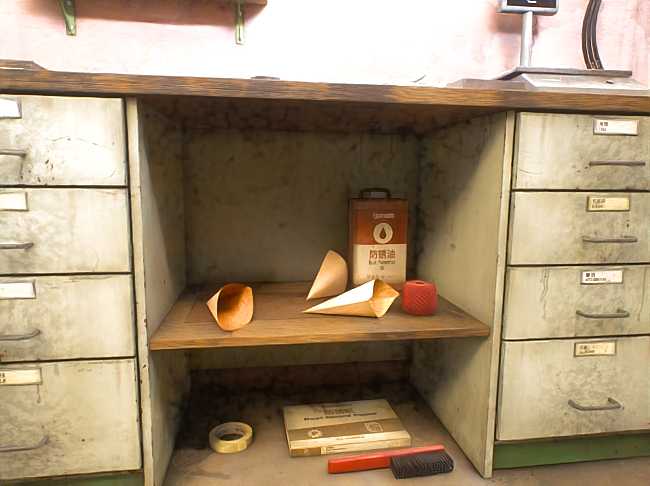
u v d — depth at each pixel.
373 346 1.551
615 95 0.966
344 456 1.158
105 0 1.301
